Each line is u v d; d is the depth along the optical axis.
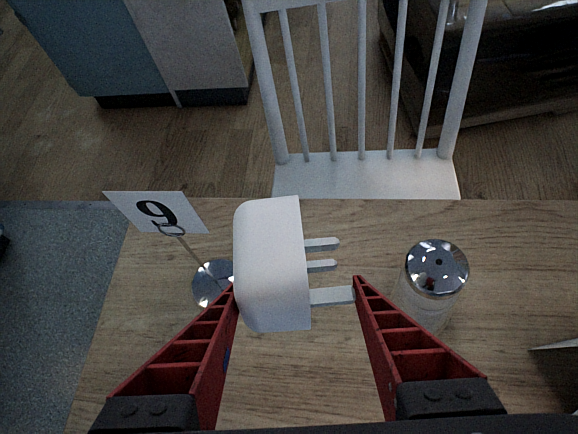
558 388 0.396
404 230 0.505
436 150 0.905
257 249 0.178
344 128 1.568
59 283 1.396
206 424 0.123
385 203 0.528
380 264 0.487
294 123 1.616
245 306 0.173
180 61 1.528
